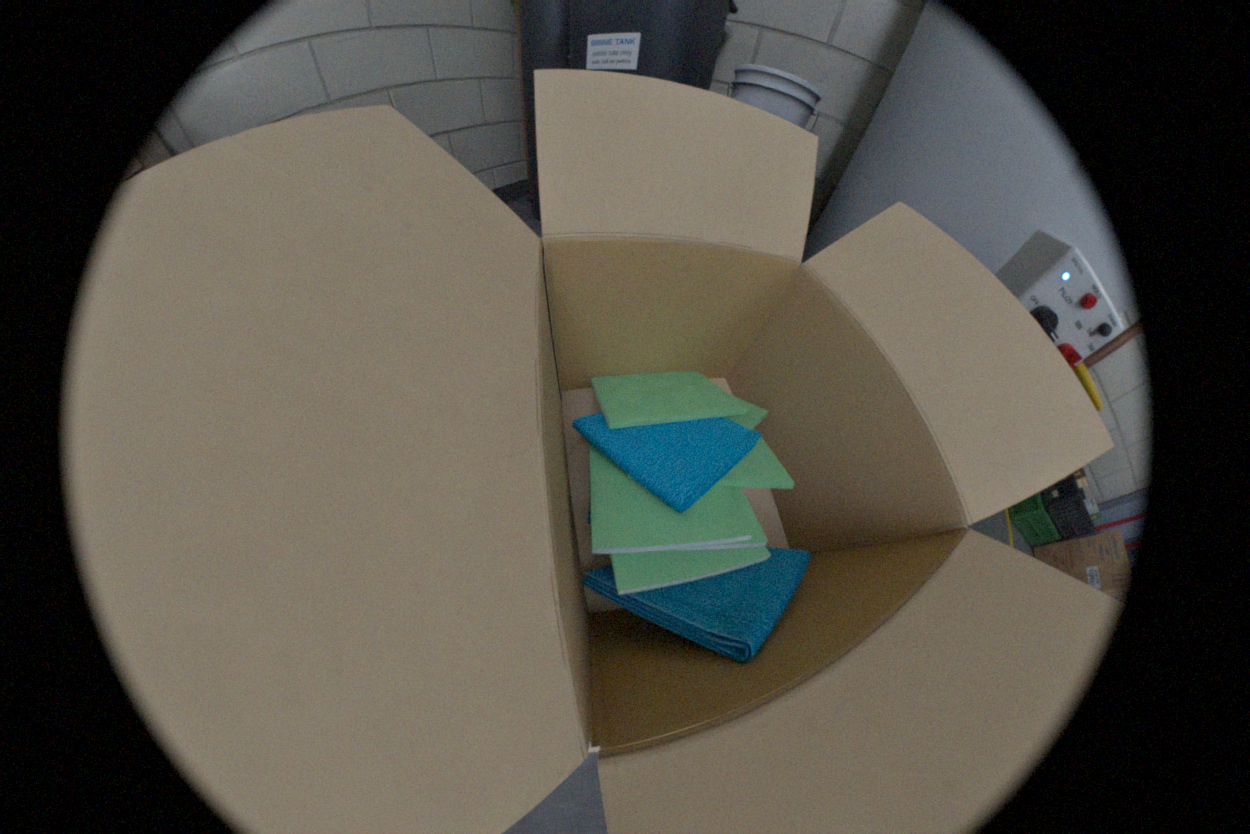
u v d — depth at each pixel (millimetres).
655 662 151
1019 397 88
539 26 272
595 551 224
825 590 177
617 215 234
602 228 241
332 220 56
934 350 161
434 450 77
